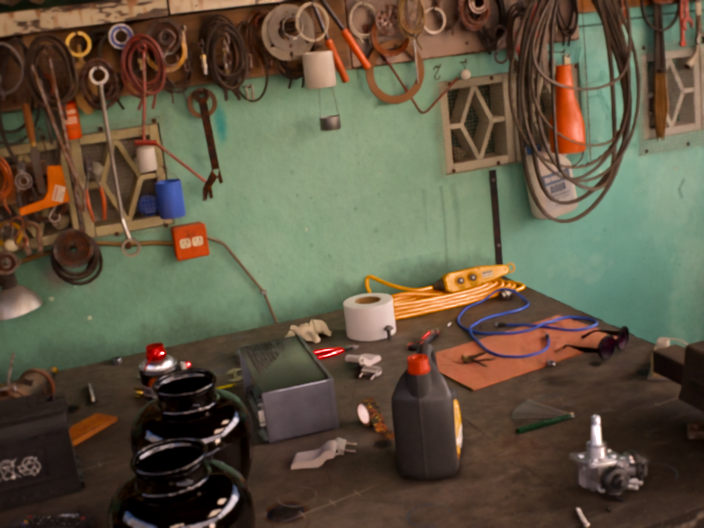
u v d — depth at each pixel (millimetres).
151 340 3028
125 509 1509
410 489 1960
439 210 3289
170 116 2902
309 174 3097
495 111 3369
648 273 3663
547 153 3135
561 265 3513
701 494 1802
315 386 2247
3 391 2451
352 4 3005
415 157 3216
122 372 2837
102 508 2020
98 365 2921
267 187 3057
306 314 3197
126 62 2674
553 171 3126
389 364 2662
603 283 3597
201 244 2961
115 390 2697
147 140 2709
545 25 3024
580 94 3393
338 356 2769
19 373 2902
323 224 3150
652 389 2297
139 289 2980
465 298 3096
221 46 2889
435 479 1990
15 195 2754
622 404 2236
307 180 3099
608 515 1772
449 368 2572
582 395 2312
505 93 3278
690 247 3710
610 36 3179
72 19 2666
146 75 2829
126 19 2718
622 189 3538
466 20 3094
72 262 2790
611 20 3059
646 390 2295
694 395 2077
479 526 1790
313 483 2033
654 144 3548
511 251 3425
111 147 2722
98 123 2831
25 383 2532
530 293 3140
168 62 2844
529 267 3466
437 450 1958
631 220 3582
